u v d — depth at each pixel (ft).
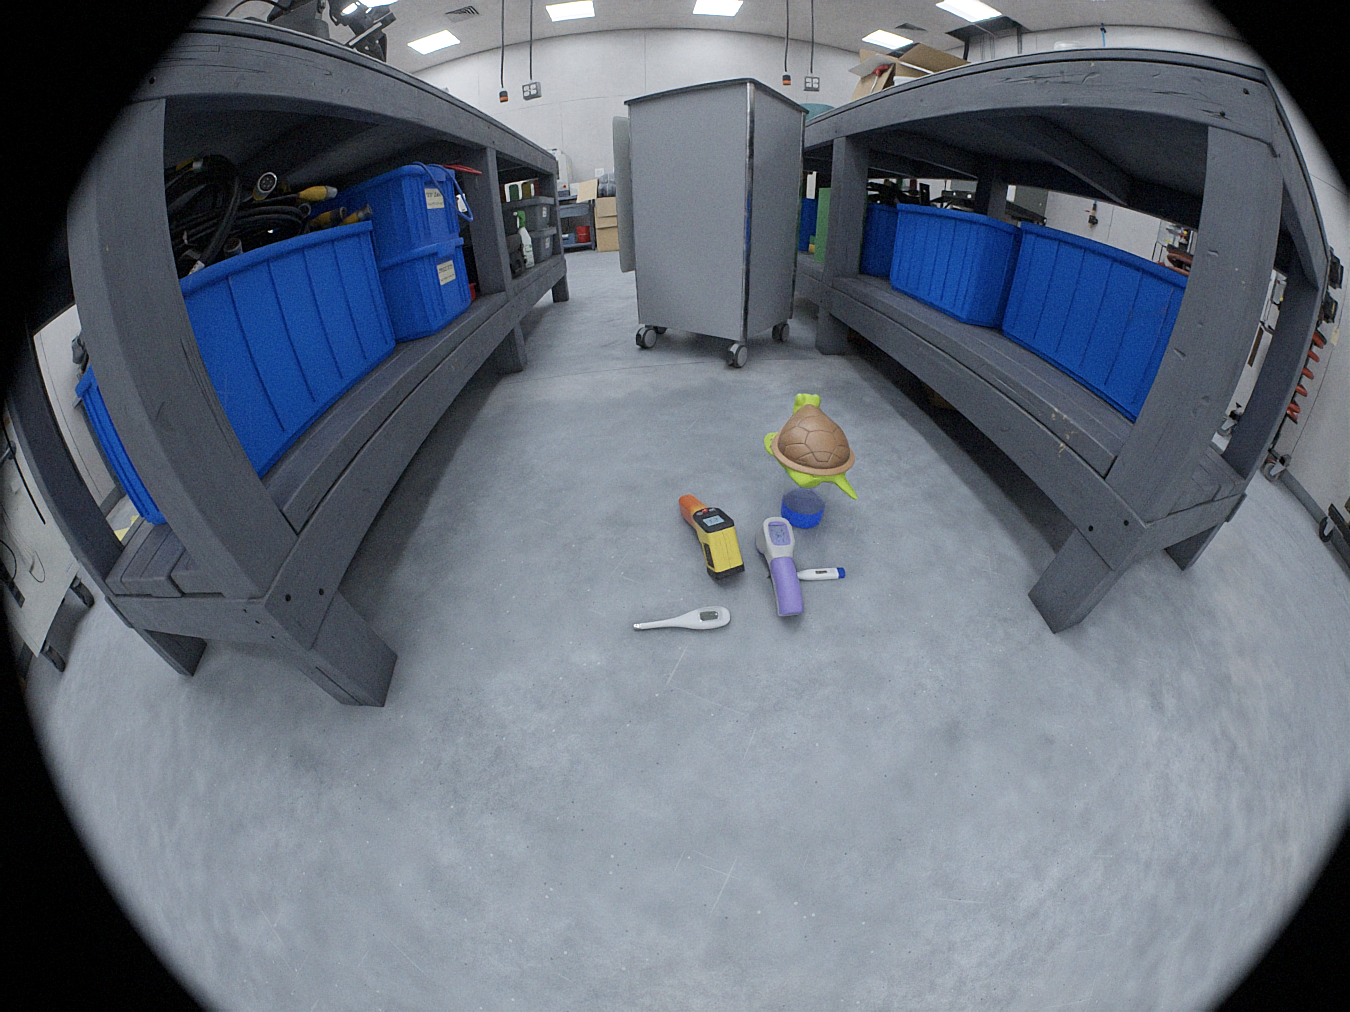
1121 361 1.587
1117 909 0.559
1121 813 0.886
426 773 1.198
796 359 4.387
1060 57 0.658
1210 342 0.676
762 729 1.449
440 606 1.839
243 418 0.988
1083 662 1.511
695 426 3.184
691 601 1.926
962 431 3.257
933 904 0.862
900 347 2.928
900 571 2.053
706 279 3.726
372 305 1.911
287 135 0.925
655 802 1.229
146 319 0.292
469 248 3.485
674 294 4.023
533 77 11.127
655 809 1.209
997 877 0.878
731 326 3.903
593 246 15.783
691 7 8.632
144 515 0.780
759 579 2.029
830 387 3.816
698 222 3.381
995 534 2.256
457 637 1.709
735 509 2.433
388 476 1.696
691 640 1.763
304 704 1.282
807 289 4.638
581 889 0.963
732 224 3.234
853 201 3.368
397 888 0.808
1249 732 0.789
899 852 1.038
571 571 2.056
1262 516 2.347
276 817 0.814
